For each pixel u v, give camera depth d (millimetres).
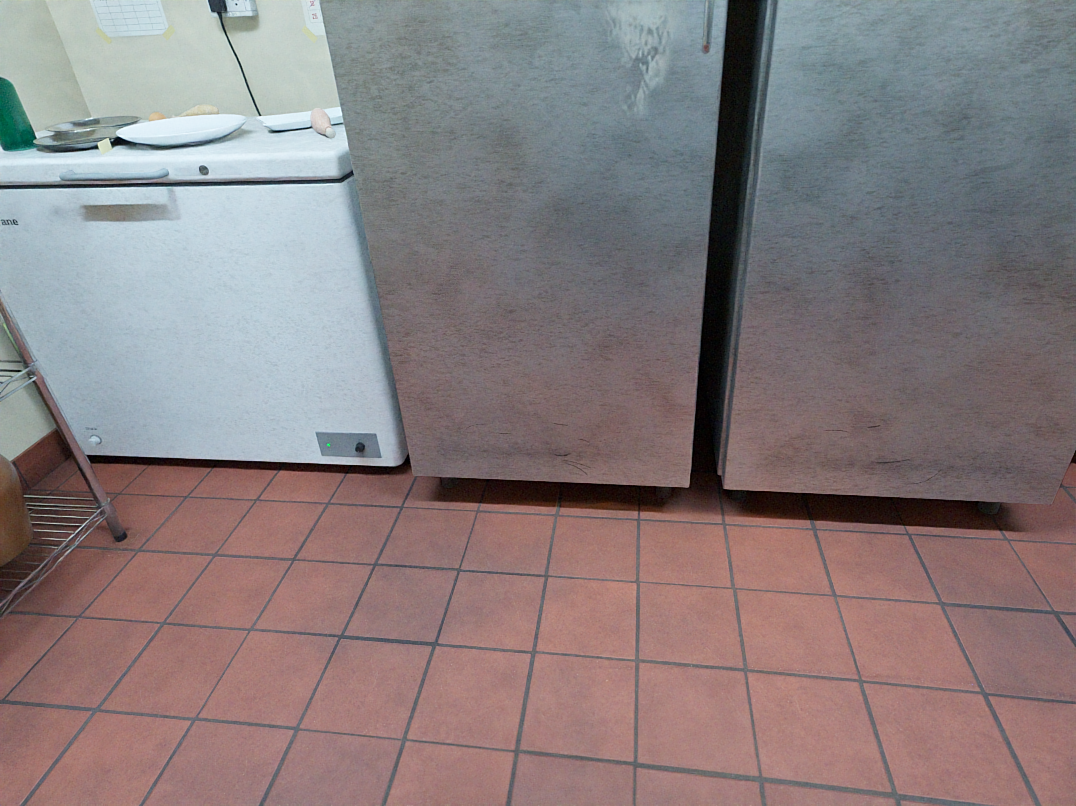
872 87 1081
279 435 1801
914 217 1174
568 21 1093
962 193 1143
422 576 1512
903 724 1157
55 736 1239
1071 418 1326
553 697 1236
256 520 1713
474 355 1447
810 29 1053
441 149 1229
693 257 1265
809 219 1200
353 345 1617
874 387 1351
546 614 1399
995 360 1287
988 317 1246
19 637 1442
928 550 1488
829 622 1341
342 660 1334
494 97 1169
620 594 1432
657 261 1279
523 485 1765
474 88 1166
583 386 1448
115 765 1184
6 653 1408
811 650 1289
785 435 1439
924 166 1130
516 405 1499
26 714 1283
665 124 1152
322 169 1397
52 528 1740
